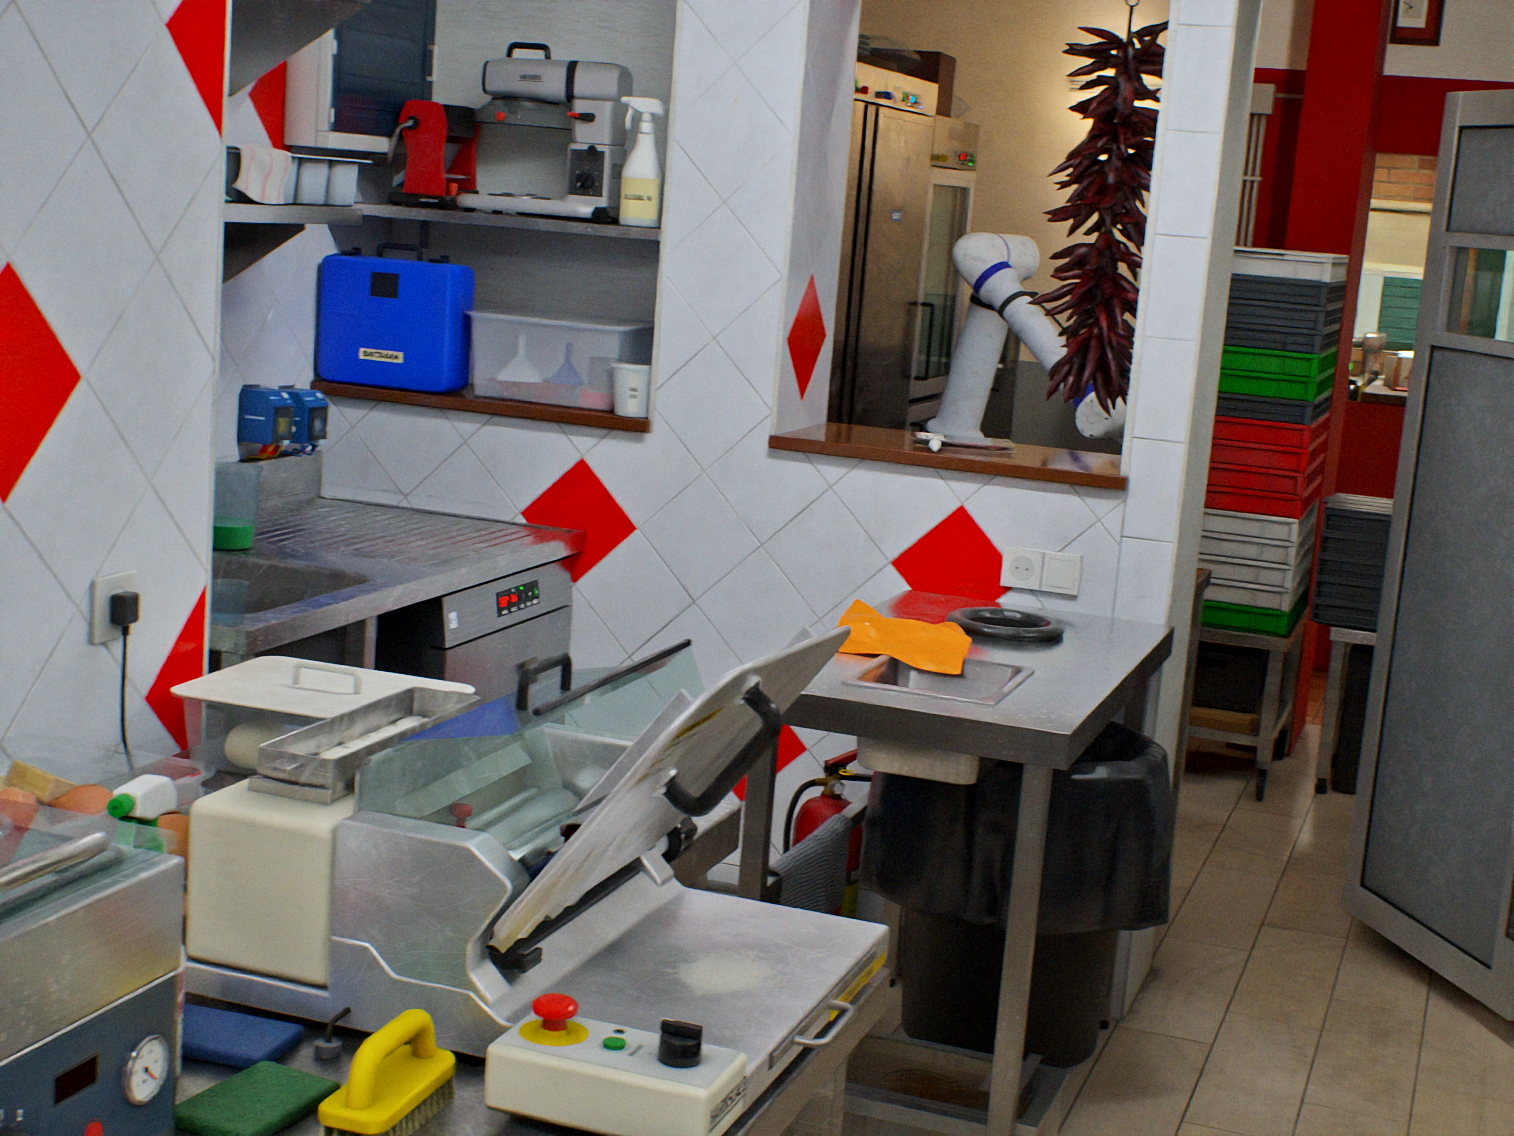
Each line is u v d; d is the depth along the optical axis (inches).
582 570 190.03
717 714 75.47
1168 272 170.02
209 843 79.11
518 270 202.07
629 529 188.03
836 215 190.73
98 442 105.81
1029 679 149.01
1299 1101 165.68
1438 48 271.88
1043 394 294.21
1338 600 253.32
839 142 188.83
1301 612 264.22
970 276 217.32
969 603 175.84
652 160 184.24
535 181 200.28
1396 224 408.77
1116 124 180.40
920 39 293.05
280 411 183.96
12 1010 59.18
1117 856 156.12
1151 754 159.19
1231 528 247.41
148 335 108.52
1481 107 185.86
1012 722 136.07
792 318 183.02
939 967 159.96
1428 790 190.95
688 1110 69.69
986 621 169.03
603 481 188.21
